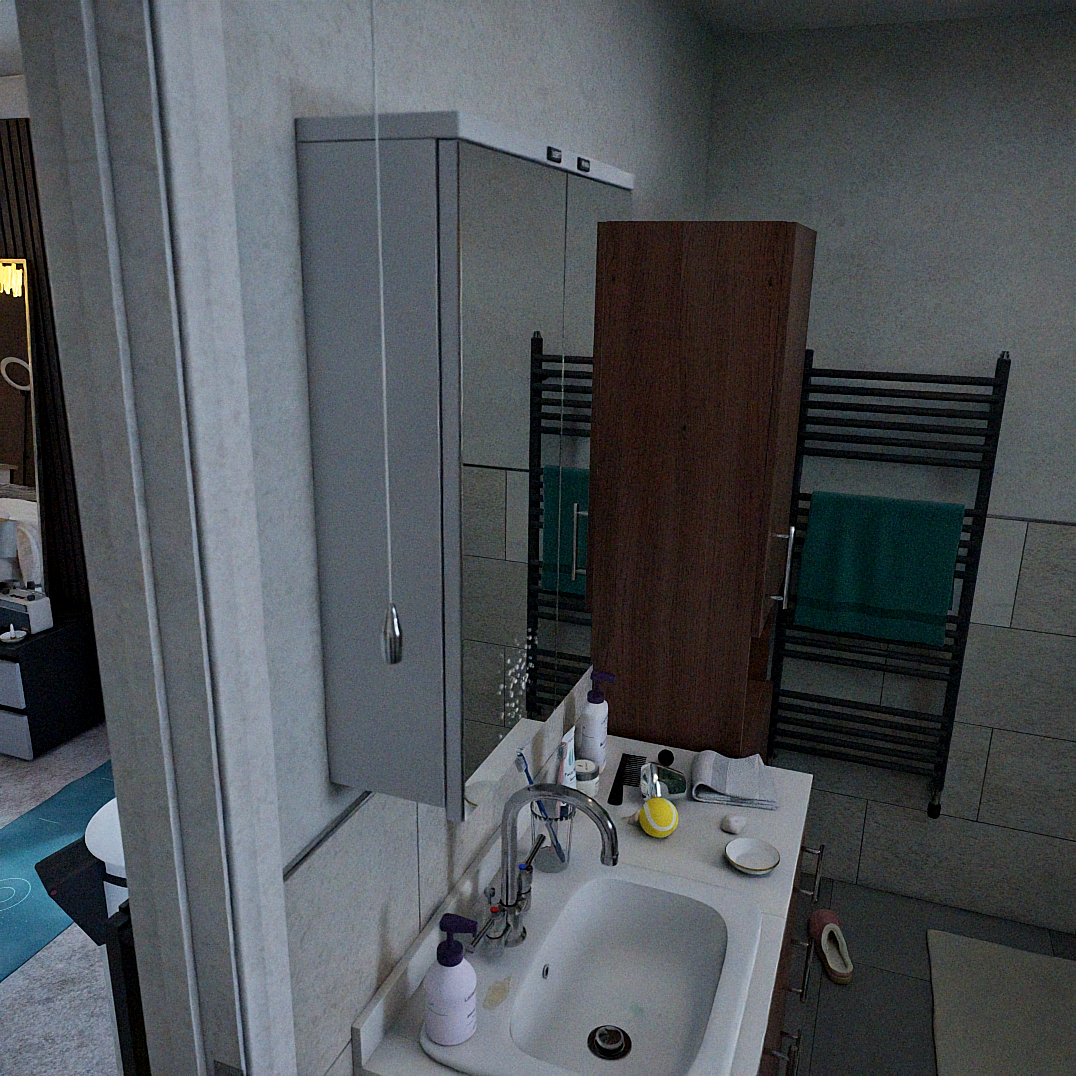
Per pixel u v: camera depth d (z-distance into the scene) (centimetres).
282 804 95.3
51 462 360.0
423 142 80.4
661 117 200.7
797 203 243.1
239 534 80.9
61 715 355.3
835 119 234.9
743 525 177.6
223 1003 92.2
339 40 89.3
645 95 187.4
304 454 91.8
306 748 98.3
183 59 69.1
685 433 177.0
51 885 177.7
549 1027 135.2
